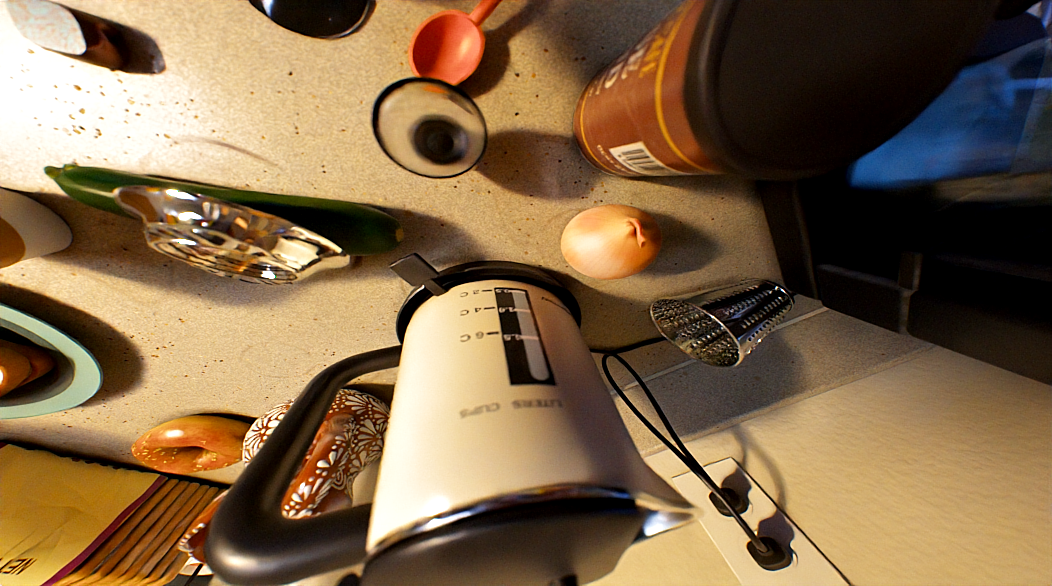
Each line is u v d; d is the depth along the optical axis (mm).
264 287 243
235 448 306
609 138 168
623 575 260
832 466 261
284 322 265
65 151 175
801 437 289
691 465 230
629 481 107
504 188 228
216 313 249
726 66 91
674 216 267
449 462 103
